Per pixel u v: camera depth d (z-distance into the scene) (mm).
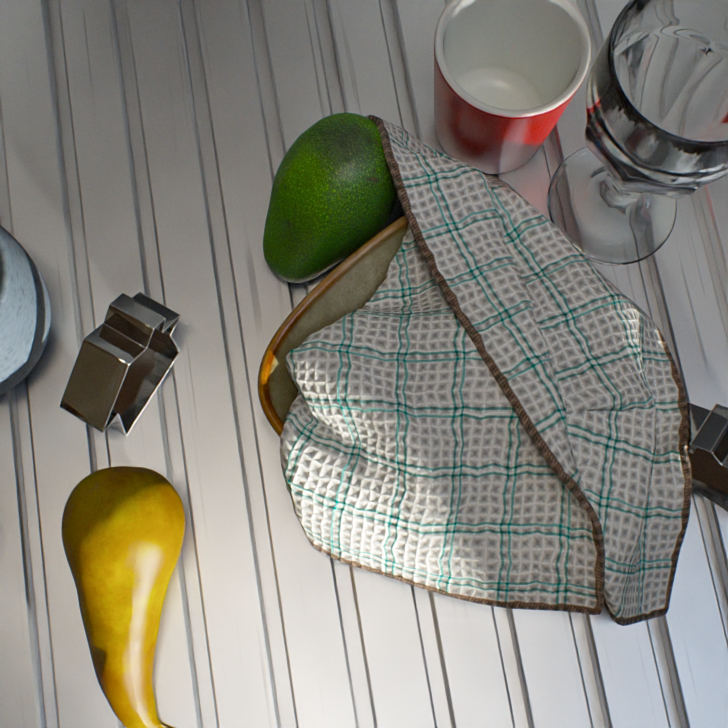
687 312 631
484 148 606
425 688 577
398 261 574
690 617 590
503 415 524
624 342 550
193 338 618
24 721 567
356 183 563
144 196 651
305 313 561
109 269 627
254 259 631
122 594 536
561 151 653
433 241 555
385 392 523
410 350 536
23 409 618
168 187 640
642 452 538
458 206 563
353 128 567
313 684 575
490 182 581
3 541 588
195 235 633
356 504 531
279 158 659
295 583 588
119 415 606
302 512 545
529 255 568
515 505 530
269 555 603
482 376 528
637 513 534
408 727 572
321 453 534
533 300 552
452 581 535
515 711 587
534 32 609
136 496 537
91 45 660
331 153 563
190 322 620
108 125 648
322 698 574
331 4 672
